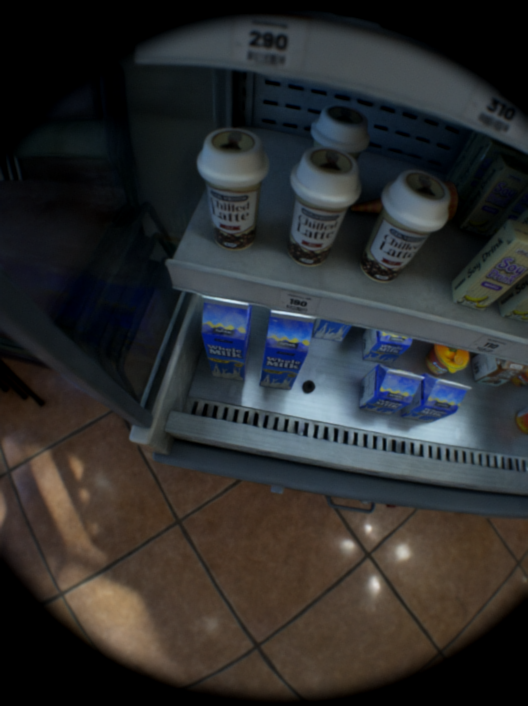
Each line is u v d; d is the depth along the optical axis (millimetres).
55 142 568
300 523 972
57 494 911
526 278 351
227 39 169
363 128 328
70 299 521
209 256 376
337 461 499
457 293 384
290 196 441
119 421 1038
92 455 979
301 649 812
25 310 166
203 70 551
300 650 811
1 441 948
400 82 179
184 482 983
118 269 670
